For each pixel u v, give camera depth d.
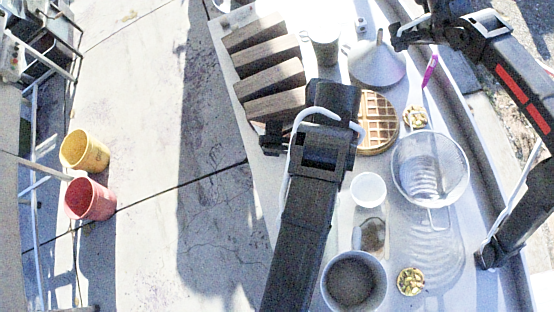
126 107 2.129
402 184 0.698
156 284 1.880
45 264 2.251
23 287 1.482
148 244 1.929
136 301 1.918
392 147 0.715
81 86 2.350
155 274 1.890
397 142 0.712
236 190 1.768
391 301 0.684
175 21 2.088
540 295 1.083
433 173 0.674
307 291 0.317
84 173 2.195
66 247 2.181
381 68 0.686
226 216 1.772
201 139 1.881
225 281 1.734
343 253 0.579
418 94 0.700
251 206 1.729
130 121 2.097
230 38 0.826
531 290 0.518
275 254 0.331
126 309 1.939
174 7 2.115
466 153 0.648
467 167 0.586
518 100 0.302
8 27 1.910
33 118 2.135
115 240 2.022
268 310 0.329
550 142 0.274
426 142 0.655
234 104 0.874
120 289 1.969
